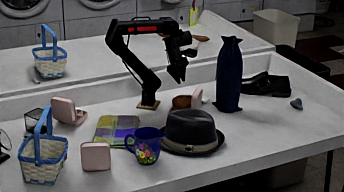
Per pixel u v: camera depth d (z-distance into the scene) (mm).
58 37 4960
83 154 1929
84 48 3126
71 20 4944
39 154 1826
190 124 2100
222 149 2154
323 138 2241
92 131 2267
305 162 3371
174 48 2366
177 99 2372
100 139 2181
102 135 2214
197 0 5362
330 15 6640
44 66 2686
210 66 2735
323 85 2547
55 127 2293
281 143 2201
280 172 3316
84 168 1959
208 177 2026
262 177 3104
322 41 5792
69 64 2910
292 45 4888
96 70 2842
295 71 2713
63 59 2708
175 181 1965
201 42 3241
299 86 2666
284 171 3327
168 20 2327
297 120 2379
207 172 2016
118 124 2297
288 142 2209
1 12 4662
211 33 3389
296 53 3370
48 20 4856
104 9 5022
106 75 2589
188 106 2368
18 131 2257
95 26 5059
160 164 2051
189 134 2108
